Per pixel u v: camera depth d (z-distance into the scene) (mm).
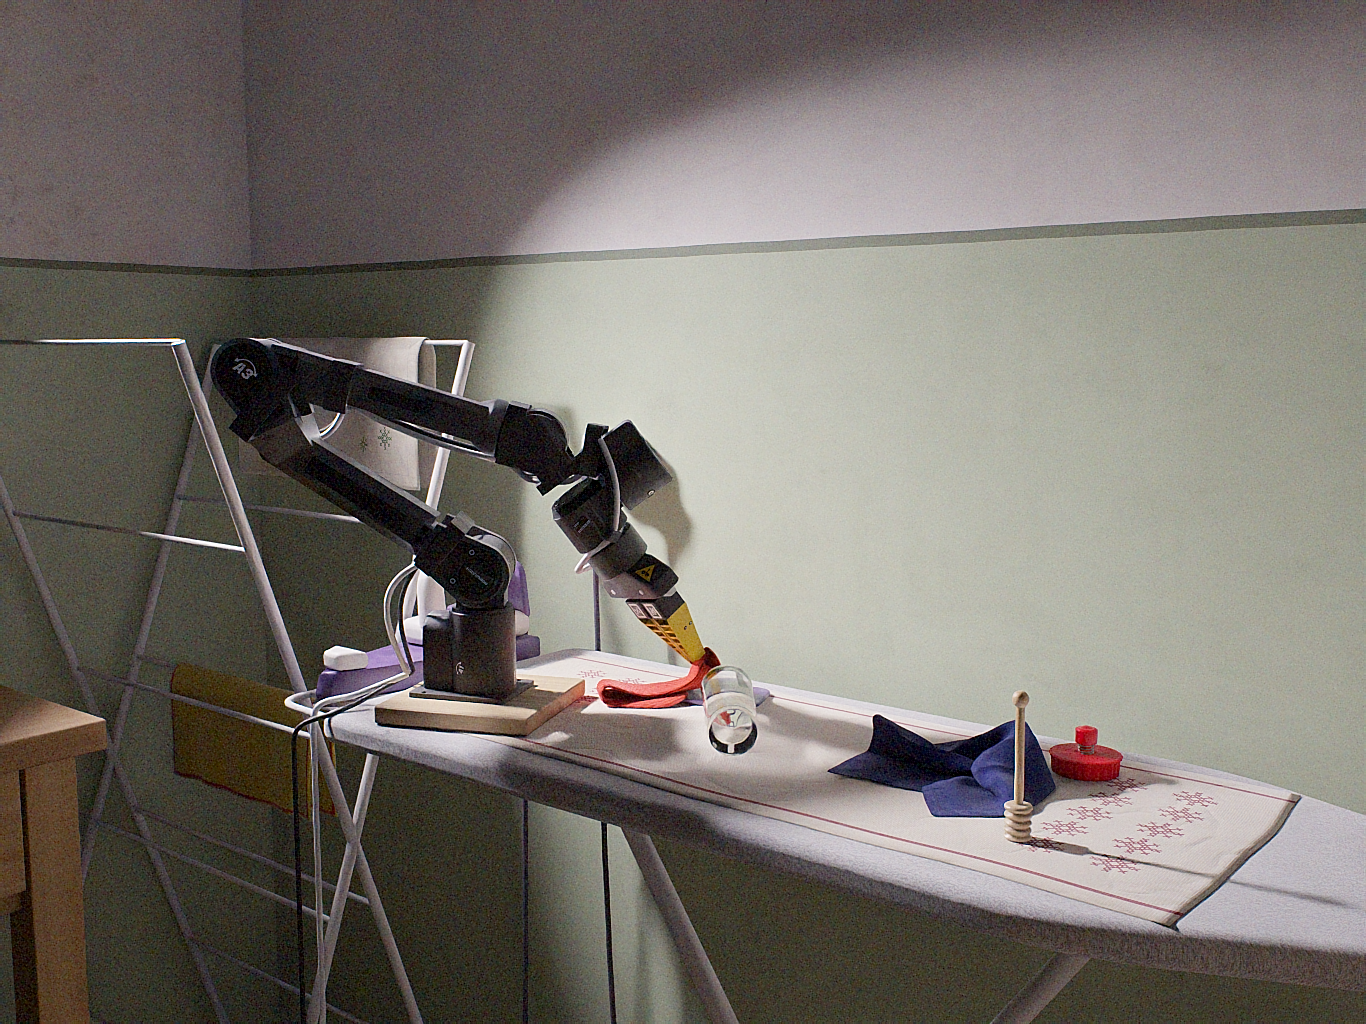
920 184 1351
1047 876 911
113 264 1887
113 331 1895
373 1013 2052
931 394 1366
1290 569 1168
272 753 1714
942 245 1343
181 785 2036
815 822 1013
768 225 1469
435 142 1782
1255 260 1162
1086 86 1238
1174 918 844
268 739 1716
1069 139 1253
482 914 1873
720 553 1553
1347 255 1117
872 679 1442
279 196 2001
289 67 1957
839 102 1400
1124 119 1220
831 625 1468
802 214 1441
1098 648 1283
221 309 2026
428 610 1503
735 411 1521
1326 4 1108
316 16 1908
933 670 1396
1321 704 1163
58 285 1829
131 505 1937
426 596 1501
